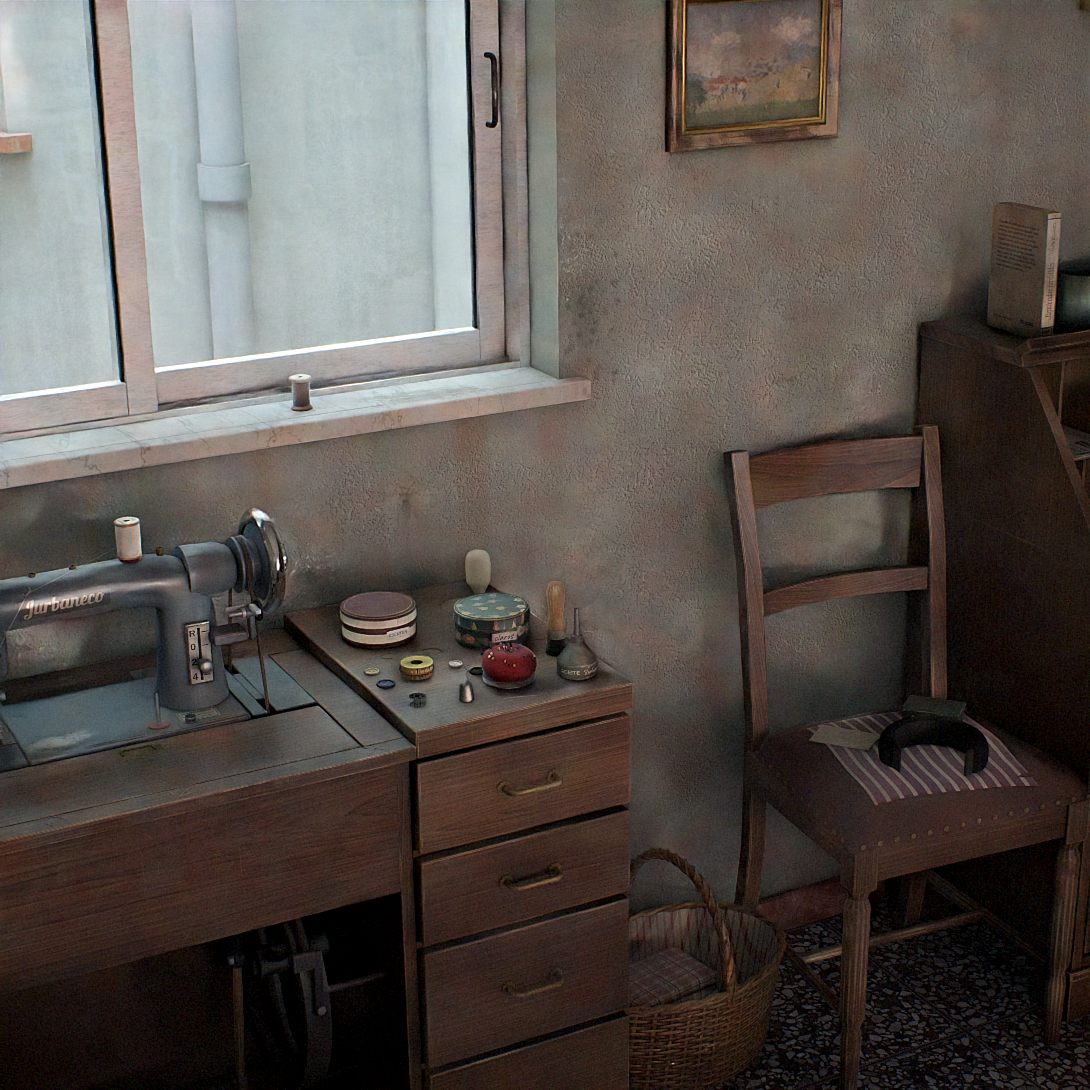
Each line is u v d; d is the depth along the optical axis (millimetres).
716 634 3218
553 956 2603
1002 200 3235
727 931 2944
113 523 2681
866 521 3297
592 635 3104
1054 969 3068
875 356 3206
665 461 3073
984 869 3310
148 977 2835
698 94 2907
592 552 3059
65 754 2388
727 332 3057
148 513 2700
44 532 2639
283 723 2474
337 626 2726
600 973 2649
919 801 2879
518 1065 2629
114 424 2735
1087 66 3238
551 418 2955
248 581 2491
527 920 2583
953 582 3257
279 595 2490
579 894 2593
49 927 2270
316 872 2417
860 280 3147
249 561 2491
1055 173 3271
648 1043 2943
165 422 2744
